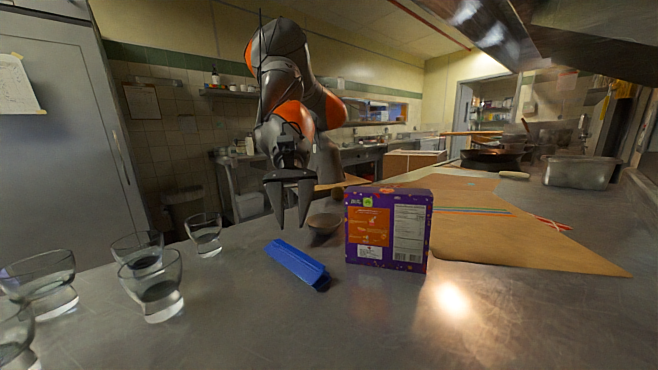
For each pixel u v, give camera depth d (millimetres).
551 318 245
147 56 1930
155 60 1970
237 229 513
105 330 255
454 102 4814
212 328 251
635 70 600
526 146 2040
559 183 726
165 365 213
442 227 468
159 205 2173
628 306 256
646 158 631
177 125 2160
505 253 368
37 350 234
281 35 681
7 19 1046
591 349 210
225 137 2476
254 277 338
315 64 3112
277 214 406
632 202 549
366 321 251
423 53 4626
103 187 1363
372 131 4245
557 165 718
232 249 424
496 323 242
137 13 1843
